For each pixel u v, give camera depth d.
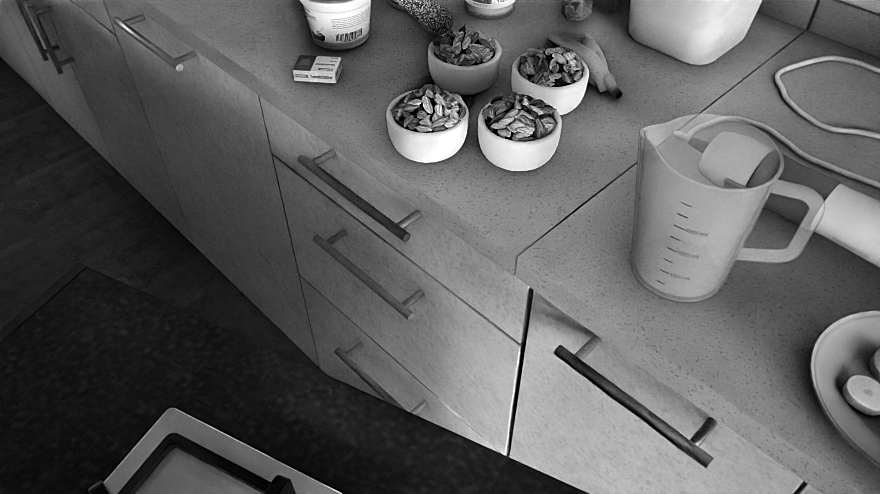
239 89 1.017
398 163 0.764
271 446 0.532
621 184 0.738
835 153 0.771
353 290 1.101
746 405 0.554
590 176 0.747
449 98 0.747
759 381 0.570
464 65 0.811
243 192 1.241
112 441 0.536
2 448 0.532
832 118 0.816
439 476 0.515
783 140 0.781
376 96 0.852
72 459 0.526
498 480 0.512
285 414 0.551
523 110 0.724
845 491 0.515
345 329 1.224
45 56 1.658
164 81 1.241
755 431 0.552
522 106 0.728
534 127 0.728
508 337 0.821
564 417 0.824
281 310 1.454
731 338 0.599
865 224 0.630
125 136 1.651
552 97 0.788
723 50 0.896
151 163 1.605
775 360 0.584
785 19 0.966
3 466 0.522
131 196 2.071
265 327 1.733
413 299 0.913
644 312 0.619
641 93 0.853
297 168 1.012
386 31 0.959
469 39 0.819
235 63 0.907
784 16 0.964
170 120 1.333
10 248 1.926
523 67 0.805
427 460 0.523
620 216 0.704
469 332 0.886
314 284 1.220
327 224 1.039
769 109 0.829
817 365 0.563
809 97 0.846
